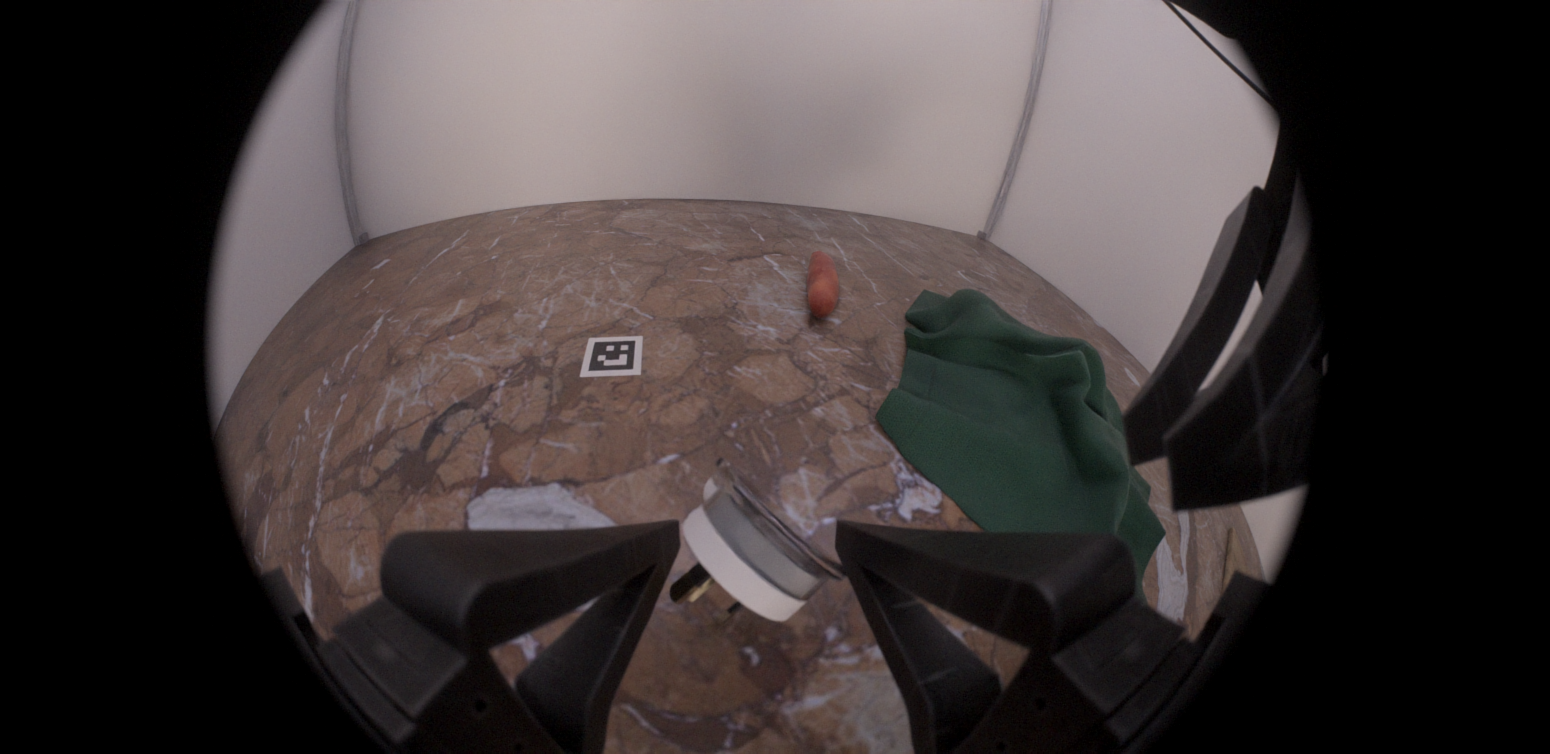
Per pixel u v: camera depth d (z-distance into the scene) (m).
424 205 0.355
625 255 0.330
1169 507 0.134
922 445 0.178
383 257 0.273
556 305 0.244
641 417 0.176
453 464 0.121
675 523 0.086
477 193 0.393
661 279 0.298
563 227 0.379
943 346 0.249
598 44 0.322
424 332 0.187
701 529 0.069
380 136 0.229
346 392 0.116
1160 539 0.094
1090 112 0.371
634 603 0.057
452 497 0.108
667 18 0.326
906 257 0.462
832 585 0.119
